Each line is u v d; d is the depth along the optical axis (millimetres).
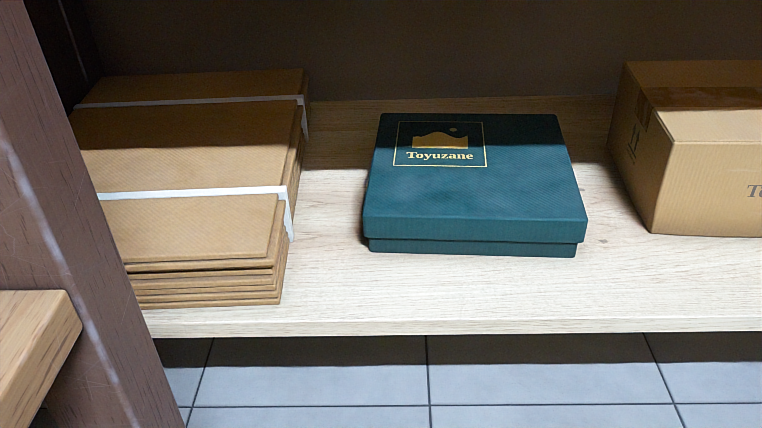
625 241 659
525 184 657
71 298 239
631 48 937
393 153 719
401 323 582
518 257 645
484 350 827
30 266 229
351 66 963
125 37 941
